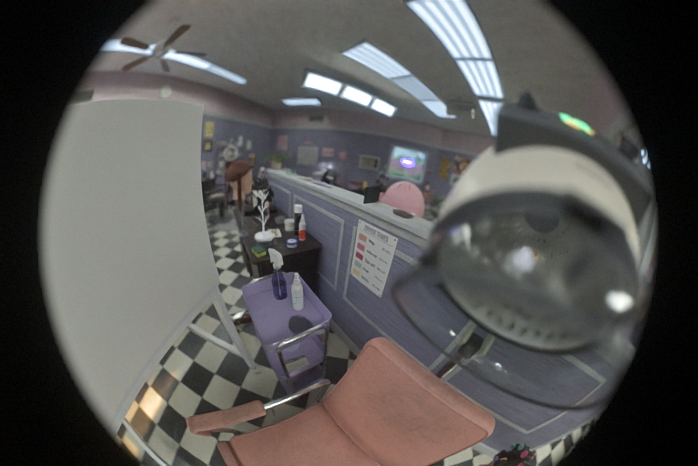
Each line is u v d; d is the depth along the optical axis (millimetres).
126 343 148
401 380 356
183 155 351
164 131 249
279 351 503
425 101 3276
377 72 2370
